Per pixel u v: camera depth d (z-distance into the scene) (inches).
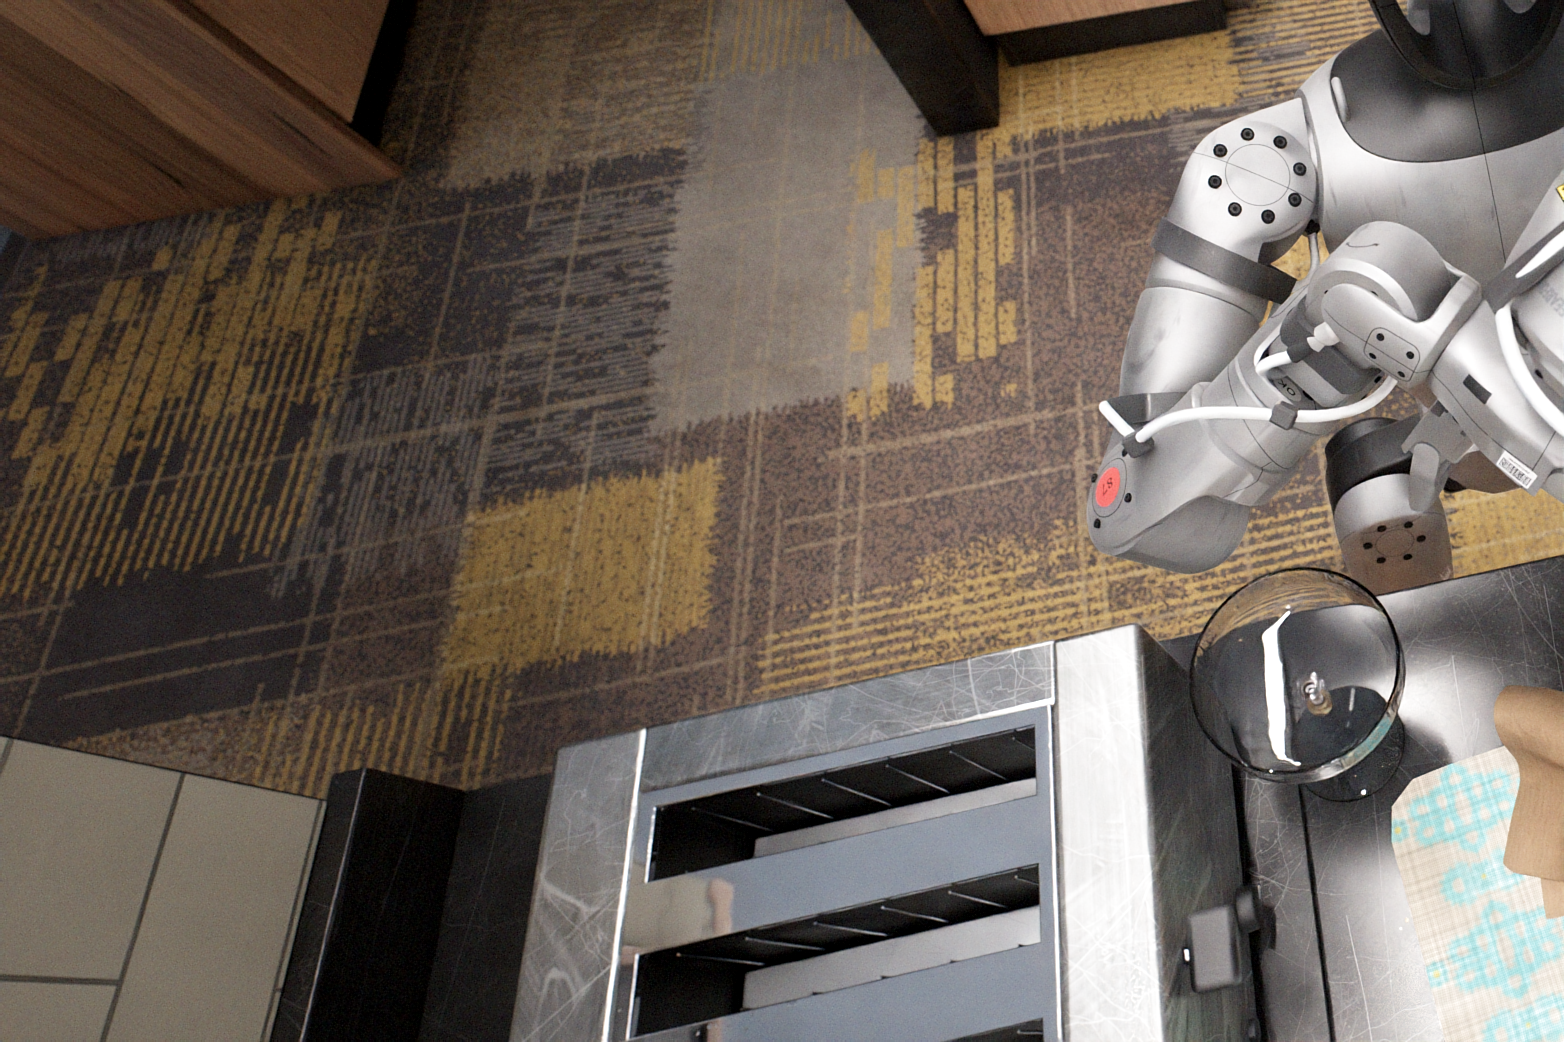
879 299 78.13
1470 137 26.33
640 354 76.54
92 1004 21.26
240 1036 23.53
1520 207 27.40
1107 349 75.97
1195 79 86.50
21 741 21.04
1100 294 77.94
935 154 83.74
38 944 20.68
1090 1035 19.59
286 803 25.35
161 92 74.47
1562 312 16.79
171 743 65.44
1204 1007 21.91
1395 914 27.27
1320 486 71.18
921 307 77.77
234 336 77.83
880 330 77.00
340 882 25.51
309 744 65.25
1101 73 86.96
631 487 72.13
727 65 88.10
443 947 27.39
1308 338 22.20
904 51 77.48
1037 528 70.31
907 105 85.92
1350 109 26.64
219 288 79.64
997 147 83.92
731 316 77.75
